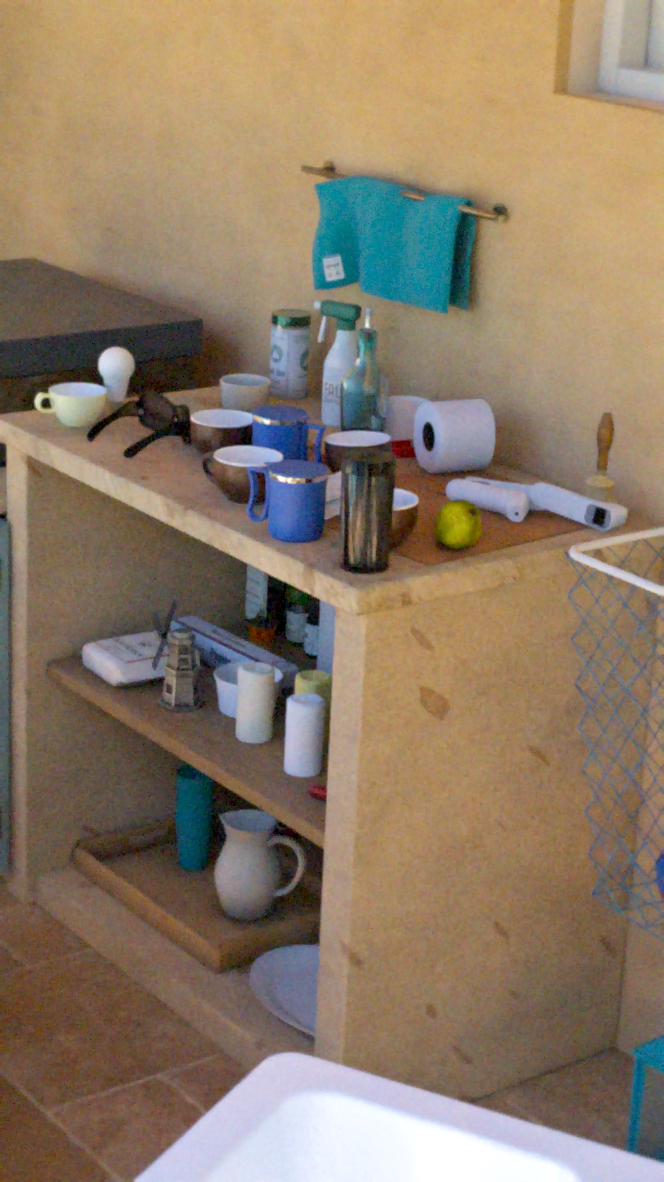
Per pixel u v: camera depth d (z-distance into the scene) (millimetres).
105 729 4143
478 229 3720
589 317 3541
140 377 4185
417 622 3224
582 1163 1865
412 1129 1920
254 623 4092
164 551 4107
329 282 3937
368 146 3917
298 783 3572
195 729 3755
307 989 3765
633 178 3416
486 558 3275
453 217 3688
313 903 4054
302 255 4121
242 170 4230
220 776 3612
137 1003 3836
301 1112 1947
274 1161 1919
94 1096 3560
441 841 3381
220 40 4220
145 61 4434
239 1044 3658
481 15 3631
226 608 4229
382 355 3978
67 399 3803
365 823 3277
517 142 3610
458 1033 3526
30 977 3903
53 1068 3630
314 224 4077
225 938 3916
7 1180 3334
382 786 3276
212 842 4271
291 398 4081
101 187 4639
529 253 3629
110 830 4217
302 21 4010
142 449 3683
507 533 3381
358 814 3264
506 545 3326
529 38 3550
